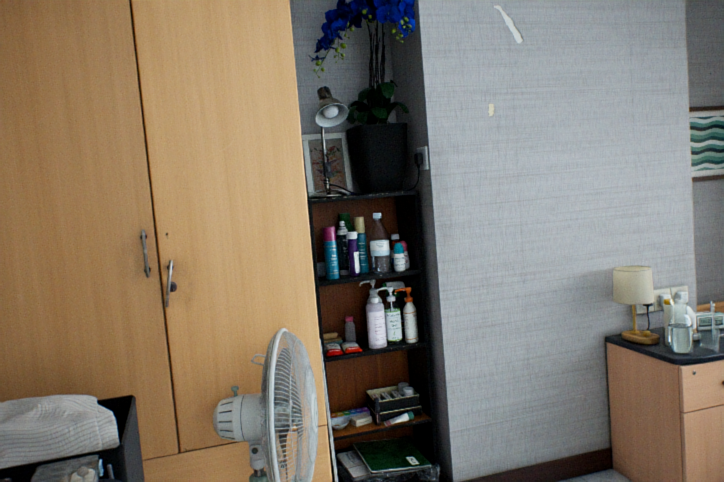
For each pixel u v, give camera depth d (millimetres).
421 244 2324
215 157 1822
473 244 2290
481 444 2345
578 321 2436
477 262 2298
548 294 2391
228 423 1599
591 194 2421
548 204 2369
